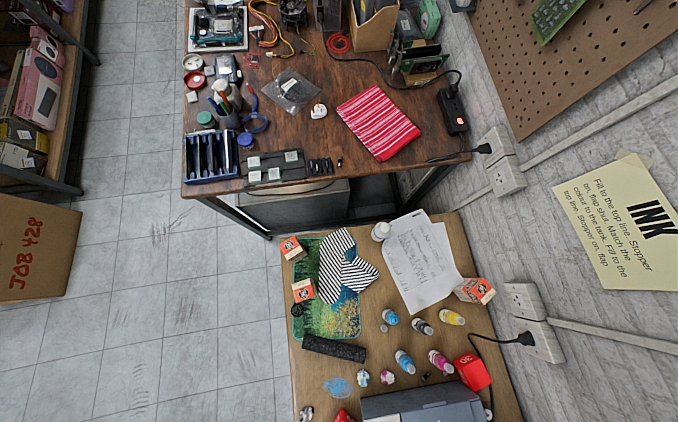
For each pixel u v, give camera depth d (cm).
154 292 151.8
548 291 59.5
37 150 153.1
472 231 86.8
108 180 171.9
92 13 213.2
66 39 178.7
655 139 38.3
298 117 81.0
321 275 83.5
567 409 60.3
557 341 58.9
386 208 170.6
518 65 56.5
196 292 152.3
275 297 152.5
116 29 209.5
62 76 174.6
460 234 89.3
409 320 80.7
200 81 84.0
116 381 138.8
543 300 61.3
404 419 62.4
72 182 170.8
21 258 133.6
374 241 87.9
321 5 83.2
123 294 151.2
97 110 187.3
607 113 43.4
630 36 38.0
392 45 83.1
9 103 149.4
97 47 203.7
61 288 149.2
